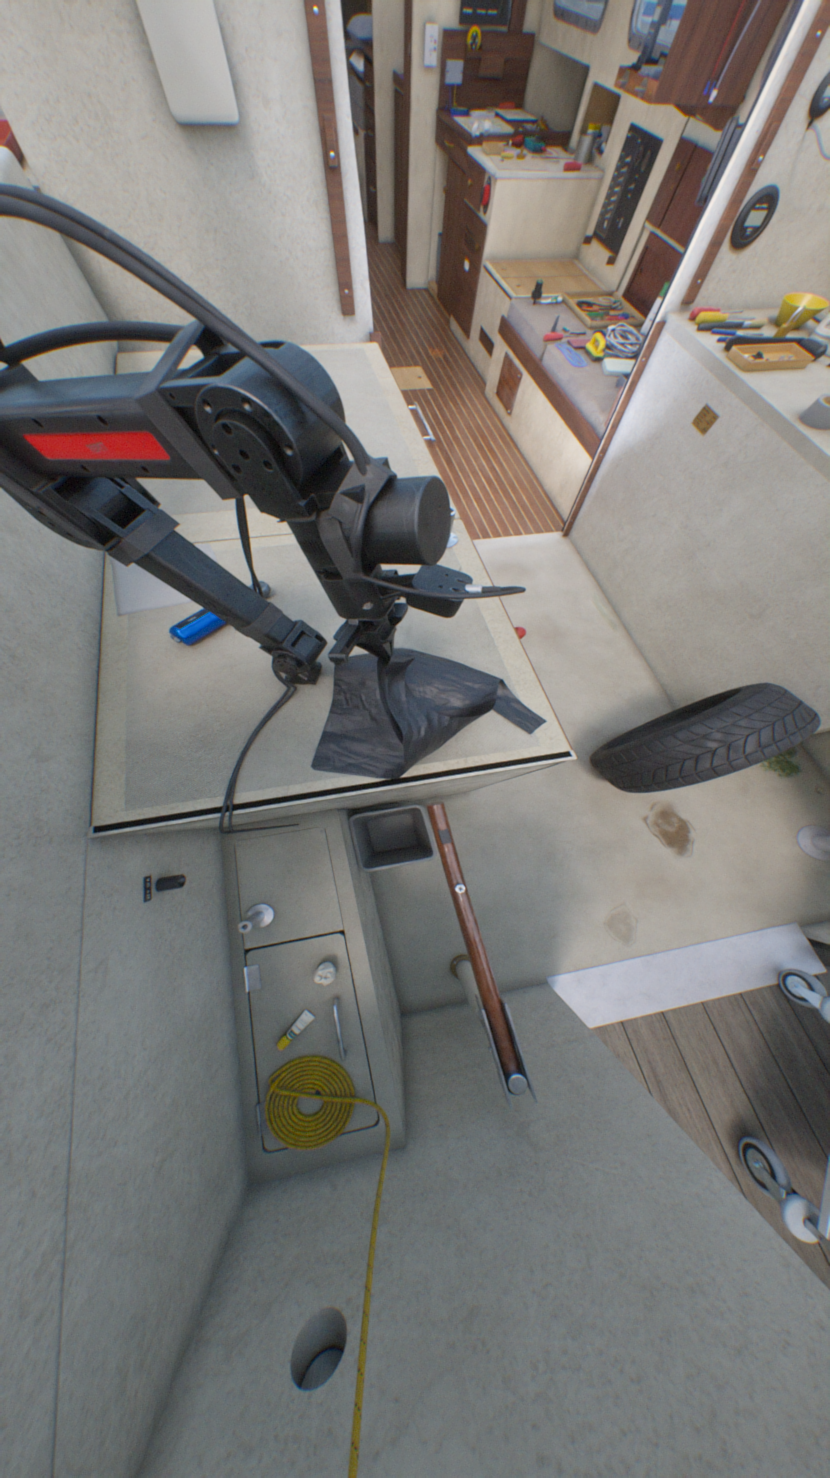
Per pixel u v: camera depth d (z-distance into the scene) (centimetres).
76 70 71.5
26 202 14.1
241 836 88.1
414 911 122.9
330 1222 56.8
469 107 230.4
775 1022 114.1
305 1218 58.1
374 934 99.2
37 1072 37.2
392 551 23.4
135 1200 43.7
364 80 291.7
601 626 173.1
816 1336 38.1
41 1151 35.8
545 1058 83.8
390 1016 89.5
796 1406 34.2
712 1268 44.5
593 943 121.0
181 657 62.2
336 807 85.8
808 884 130.5
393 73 262.6
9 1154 33.4
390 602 32.7
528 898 125.7
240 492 22.7
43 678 49.9
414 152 243.9
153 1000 54.4
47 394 21.7
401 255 301.6
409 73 220.5
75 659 56.6
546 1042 89.0
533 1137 65.2
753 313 121.7
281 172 85.2
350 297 104.2
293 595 68.3
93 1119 41.3
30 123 75.3
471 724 59.1
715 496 119.6
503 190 196.8
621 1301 43.0
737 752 89.9
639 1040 111.2
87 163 80.2
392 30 251.1
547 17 204.7
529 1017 100.0
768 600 112.4
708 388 113.6
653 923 123.9
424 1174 61.8
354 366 100.4
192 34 68.4
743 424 107.2
